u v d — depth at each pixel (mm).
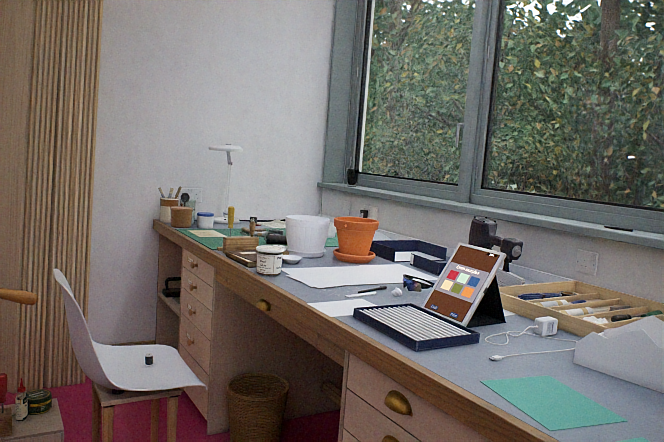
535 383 1223
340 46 3734
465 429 1178
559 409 1097
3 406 1903
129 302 3344
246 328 2620
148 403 2862
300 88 3726
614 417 1076
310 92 3768
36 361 2879
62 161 2842
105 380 1878
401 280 2158
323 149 3880
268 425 2428
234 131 3533
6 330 2838
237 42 3463
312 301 1774
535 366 1334
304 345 2797
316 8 3705
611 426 1041
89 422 2620
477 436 1149
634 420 1073
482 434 1092
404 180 3341
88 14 2828
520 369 1307
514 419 1044
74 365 2993
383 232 3270
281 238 2759
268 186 3706
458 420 1150
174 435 2092
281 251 2082
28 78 2714
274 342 2707
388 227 3257
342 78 3776
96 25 2851
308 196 3871
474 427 1110
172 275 3411
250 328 2630
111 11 3072
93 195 3158
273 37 3579
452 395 1164
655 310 1895
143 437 2527
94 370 1882
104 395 1978
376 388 1453
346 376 1576
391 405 1355
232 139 3534
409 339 1400
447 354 1375
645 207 2112
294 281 2027
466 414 1129
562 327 1652
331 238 3100
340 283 2030
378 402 1445
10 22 2745
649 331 1384
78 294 2966
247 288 2102
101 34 2871
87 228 2953
